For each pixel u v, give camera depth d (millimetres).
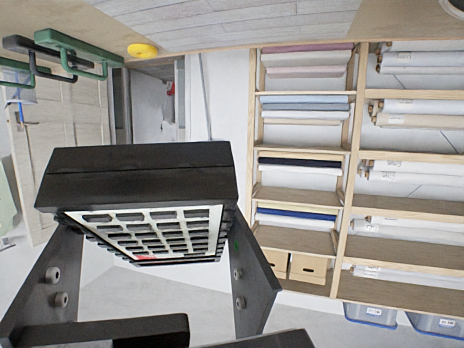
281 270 1761
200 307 2241
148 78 4341
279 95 1491
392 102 1308
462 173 1271
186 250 165
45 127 1816
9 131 1569
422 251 1621
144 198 84
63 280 94
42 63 580
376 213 1440
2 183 1594
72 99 2028
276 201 1630
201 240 142
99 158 91
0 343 56
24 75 670
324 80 1771
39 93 1737
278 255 1745
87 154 91
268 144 2012
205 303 2299
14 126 1577
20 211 1799
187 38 442
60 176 85
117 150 94
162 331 71
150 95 4459
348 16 334
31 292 69
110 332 68
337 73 1576
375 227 1527
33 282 72
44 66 608
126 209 88
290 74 1672
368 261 1515
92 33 412
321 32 398
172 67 3832
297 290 1744
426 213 1347
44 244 2015
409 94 1250
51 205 80
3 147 1645
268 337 71
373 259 1511
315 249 1688
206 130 2155
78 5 313
